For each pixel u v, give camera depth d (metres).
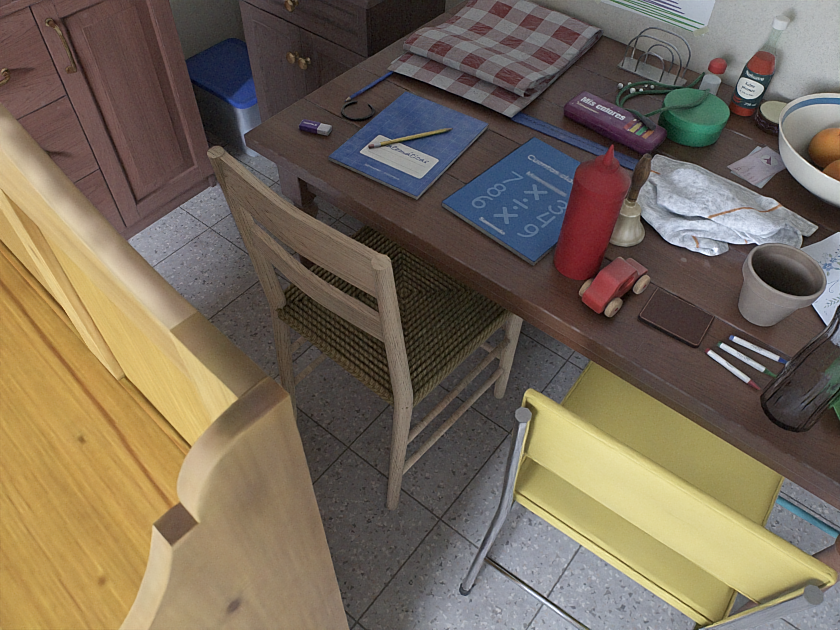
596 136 1.302
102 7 1.635
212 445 0.387
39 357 0.897
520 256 1.083
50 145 1.707
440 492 1.612
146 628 0.434
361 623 1.417
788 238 1.106
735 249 1.115
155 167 2.022
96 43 1.666
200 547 0.425
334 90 1.376
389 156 1.228
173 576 0.419
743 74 1.307
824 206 1.192
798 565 0.706
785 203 1.193
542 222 1.125
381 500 1.595
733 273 1.078
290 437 0.434
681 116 1.262
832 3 1.227
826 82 1.319
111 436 0.825
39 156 0.490
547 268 1.073
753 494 1.145
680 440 1.212
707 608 1.024
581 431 0.798
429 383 1.275
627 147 1.279
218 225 2.173
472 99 1.345
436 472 1.645
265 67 1.978
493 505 1.595
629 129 1.270
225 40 2.440
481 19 1.530
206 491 0.391
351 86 1.387
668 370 0.953
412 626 1.417
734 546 0.763
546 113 1.346
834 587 1.490
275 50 1.885
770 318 0.980
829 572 0.689
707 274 1.075
